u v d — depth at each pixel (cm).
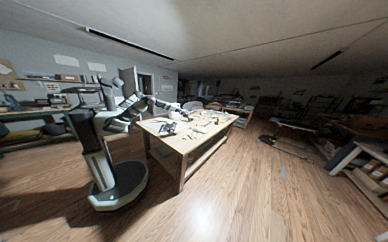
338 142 167.4
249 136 243.1
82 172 119.5
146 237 70.4
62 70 181.9
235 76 433.4
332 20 89.1
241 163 149.0
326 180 126.7
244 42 136.4
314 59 185.2
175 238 70.7
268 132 274.9
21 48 147.7
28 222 74.8
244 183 116.4
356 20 87.6
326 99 320.5
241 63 235.3
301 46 139.0
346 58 172.6
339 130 245.6
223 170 134.0
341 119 175.8
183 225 77.7
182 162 80.7
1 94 148.2
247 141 217.6
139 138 205.8
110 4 84.5
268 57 187.5
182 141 83.0
